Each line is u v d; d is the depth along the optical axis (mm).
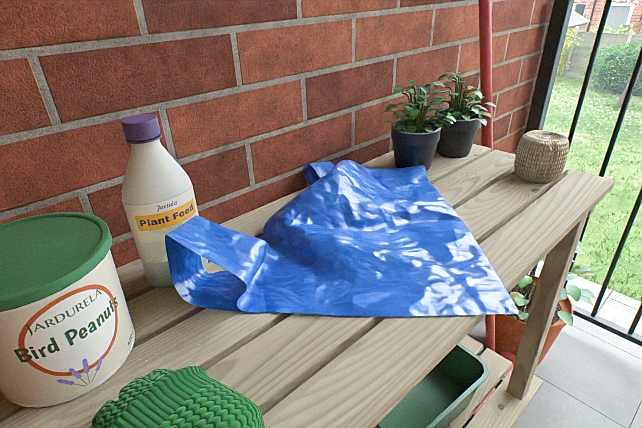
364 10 663
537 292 756
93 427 293
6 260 319
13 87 391
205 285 465
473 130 739
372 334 397
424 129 700
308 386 349
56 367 322
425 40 798
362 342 389
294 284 463
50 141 428
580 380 1261
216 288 458
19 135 408
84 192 468
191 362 375
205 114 536
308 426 318
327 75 657
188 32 485
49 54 402
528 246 517
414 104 696
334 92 681
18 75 391
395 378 353
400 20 729
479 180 686
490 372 944
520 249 512
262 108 594
